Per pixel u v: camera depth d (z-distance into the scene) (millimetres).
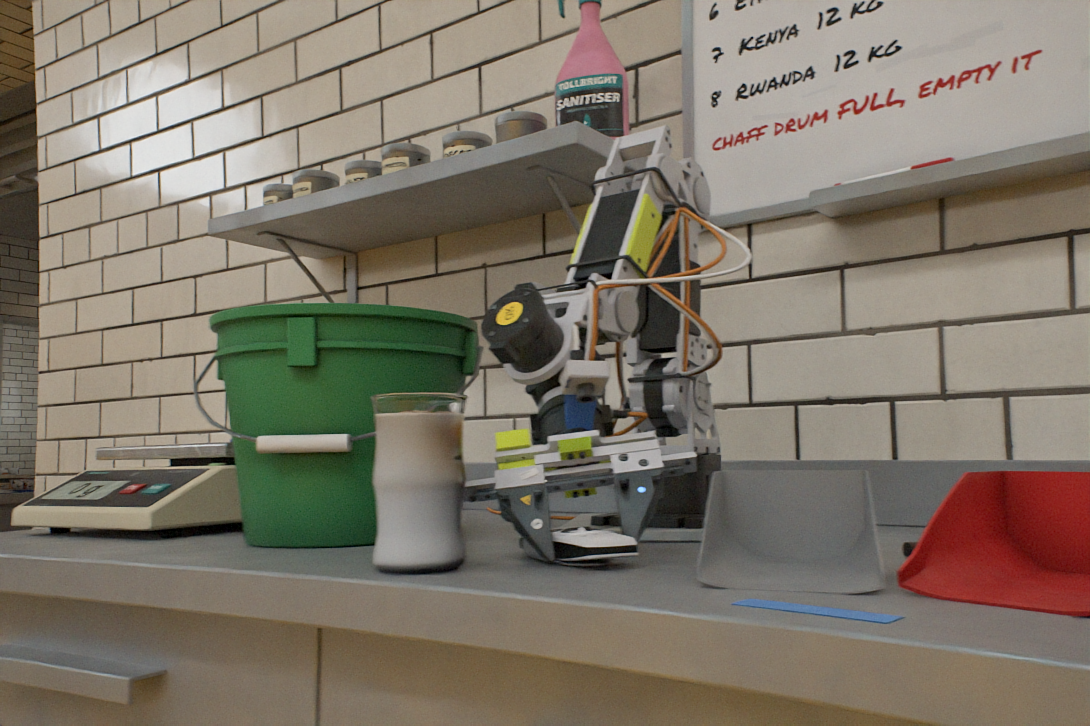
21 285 7125
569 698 619
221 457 1274
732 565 677
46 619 1028
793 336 1232
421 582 658
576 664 617
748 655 499
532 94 1522
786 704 530
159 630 907
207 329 2043
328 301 1715
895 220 1162
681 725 569
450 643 629
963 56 1117
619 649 547
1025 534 708
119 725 935
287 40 1911
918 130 1140
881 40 1174
